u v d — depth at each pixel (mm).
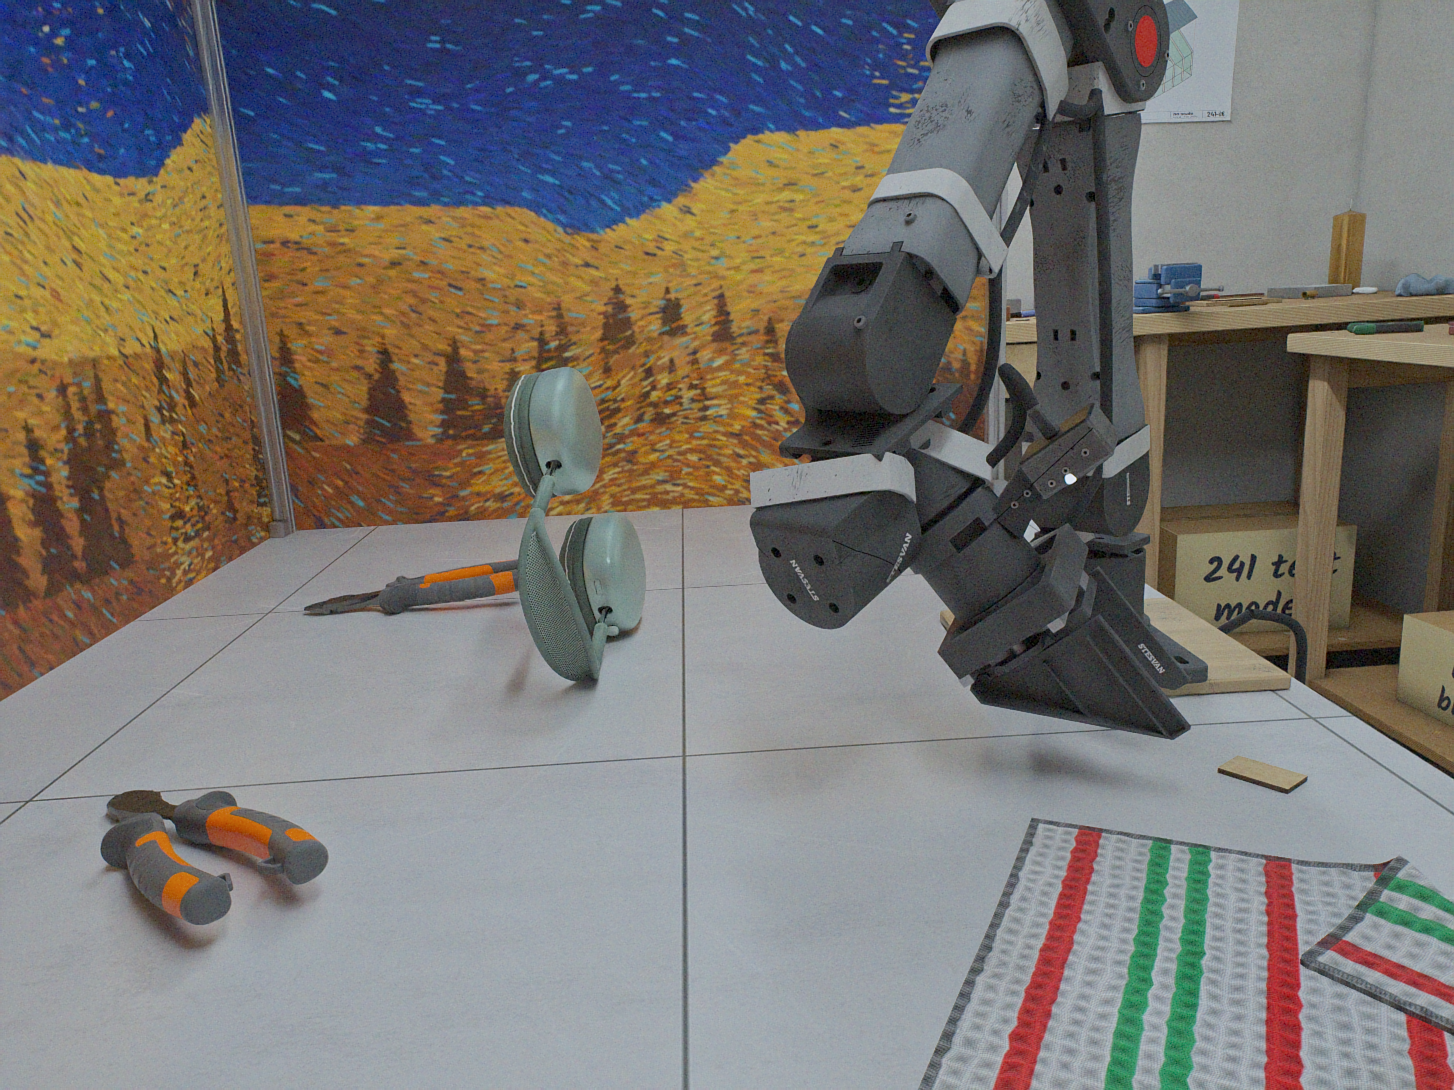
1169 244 2847
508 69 1243
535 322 1307
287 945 481
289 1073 402
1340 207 2857
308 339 1301
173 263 1115
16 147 868
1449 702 2032
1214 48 2744
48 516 876
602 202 1280
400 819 590
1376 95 2765
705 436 1347
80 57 970
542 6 1230
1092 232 669
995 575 581
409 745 686
